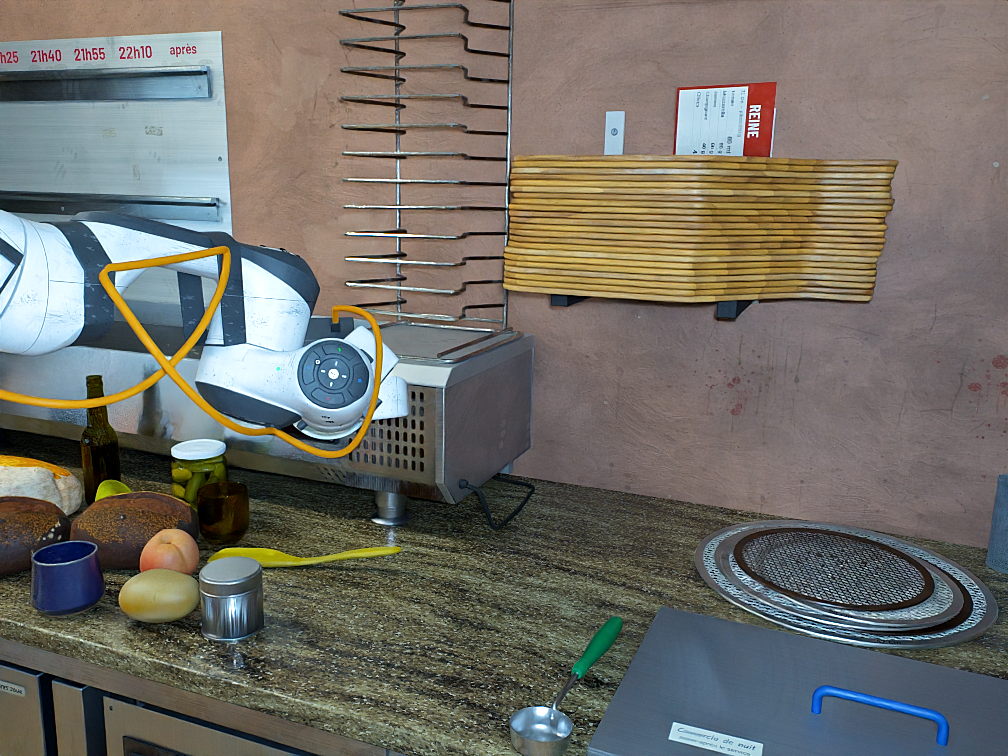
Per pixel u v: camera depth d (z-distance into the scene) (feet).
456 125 4.358
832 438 4.829
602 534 4.678
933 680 3.230
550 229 3.925
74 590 3.658
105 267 2.307
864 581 4.029
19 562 4.028
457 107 5.303
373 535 4.600
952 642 3.593
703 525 4.839
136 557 4.056
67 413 5.262
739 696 3.091
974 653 3.548
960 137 4.317
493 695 3.165
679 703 3.039
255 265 2.800
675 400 5.131
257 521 4.763
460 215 5.434
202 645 3.473
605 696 3.175
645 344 5.135
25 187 6.806
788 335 4.812
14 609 3.745
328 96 5.631
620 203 3.766
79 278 2.279
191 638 3.525
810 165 3.870
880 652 3.533
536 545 4.513
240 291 2.740
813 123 4.557
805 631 3.647
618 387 5.253
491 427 4.860
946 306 4.484
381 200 5.630
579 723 3.011
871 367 4.679
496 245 5.380
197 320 2.876
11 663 3.875
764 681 3.190
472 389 4.552
